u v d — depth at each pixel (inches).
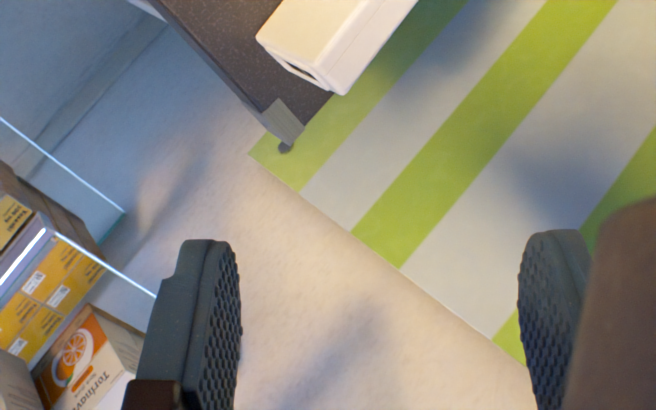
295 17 12.25
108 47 46.37
